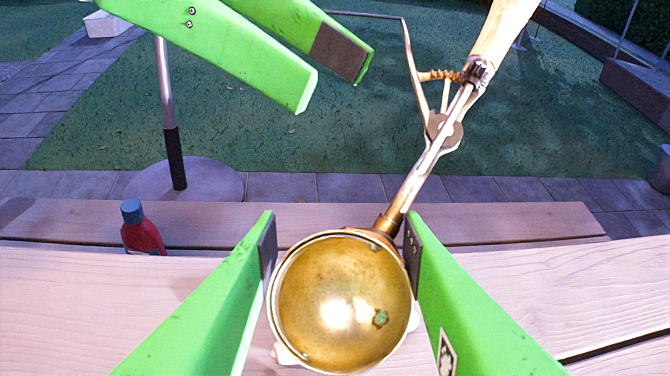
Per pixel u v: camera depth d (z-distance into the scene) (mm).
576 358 310
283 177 1669
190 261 344
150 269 329
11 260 300
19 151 1584
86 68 2448
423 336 310
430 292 109
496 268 380
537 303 346
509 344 70
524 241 865
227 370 82
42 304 273
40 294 280
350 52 184
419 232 130
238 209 837
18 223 694
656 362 289
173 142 1258
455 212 913
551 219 932
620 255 411
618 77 3455
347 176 1726
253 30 144
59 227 711
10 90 2106
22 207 734
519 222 909
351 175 1735
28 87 2158
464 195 1714
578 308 343
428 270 112
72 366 238
